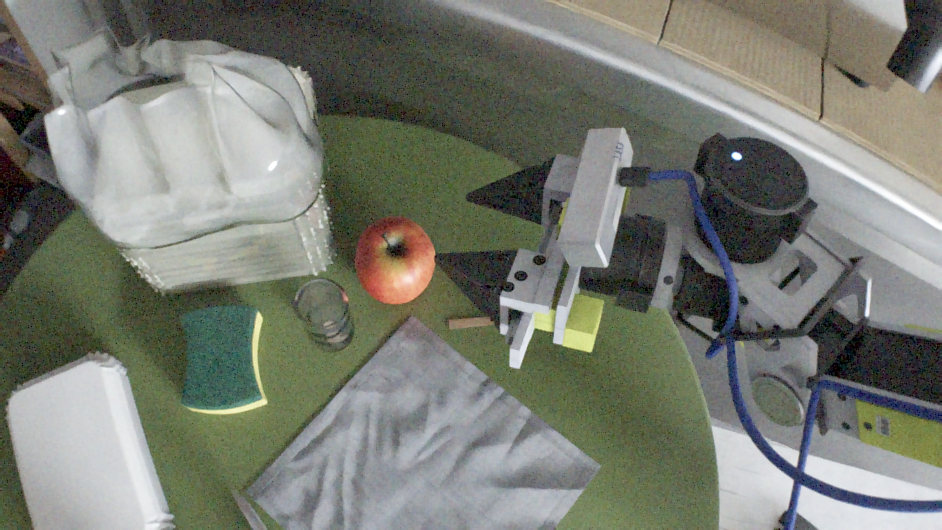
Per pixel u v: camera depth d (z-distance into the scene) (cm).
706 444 50.0
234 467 45.3
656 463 49.0
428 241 49.9
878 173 42.7
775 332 30.8
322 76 67.0
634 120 50.3
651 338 53.9
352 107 70.3
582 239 32.7
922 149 44.0
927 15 21.2
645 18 45.6
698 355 85.1
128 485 40.6
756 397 35.2
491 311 38.7
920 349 28.2
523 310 36.7
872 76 43.2
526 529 45.6
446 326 52.5
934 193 42.8
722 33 46.2
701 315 38.7
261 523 42.3
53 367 46.4
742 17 47.6
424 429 48.3
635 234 38.4
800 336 29.3
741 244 32.0
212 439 46.0
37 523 37.8
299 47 63.7
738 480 53.7
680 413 51.1
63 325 48.2
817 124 44.0
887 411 26.2
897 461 89.4
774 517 52.3
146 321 49.5
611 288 39.4
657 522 46.8
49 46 65.5
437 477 46.8
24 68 75.0
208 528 42.8
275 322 51.0
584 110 51.9
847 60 43.3
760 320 31.8
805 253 33.4
